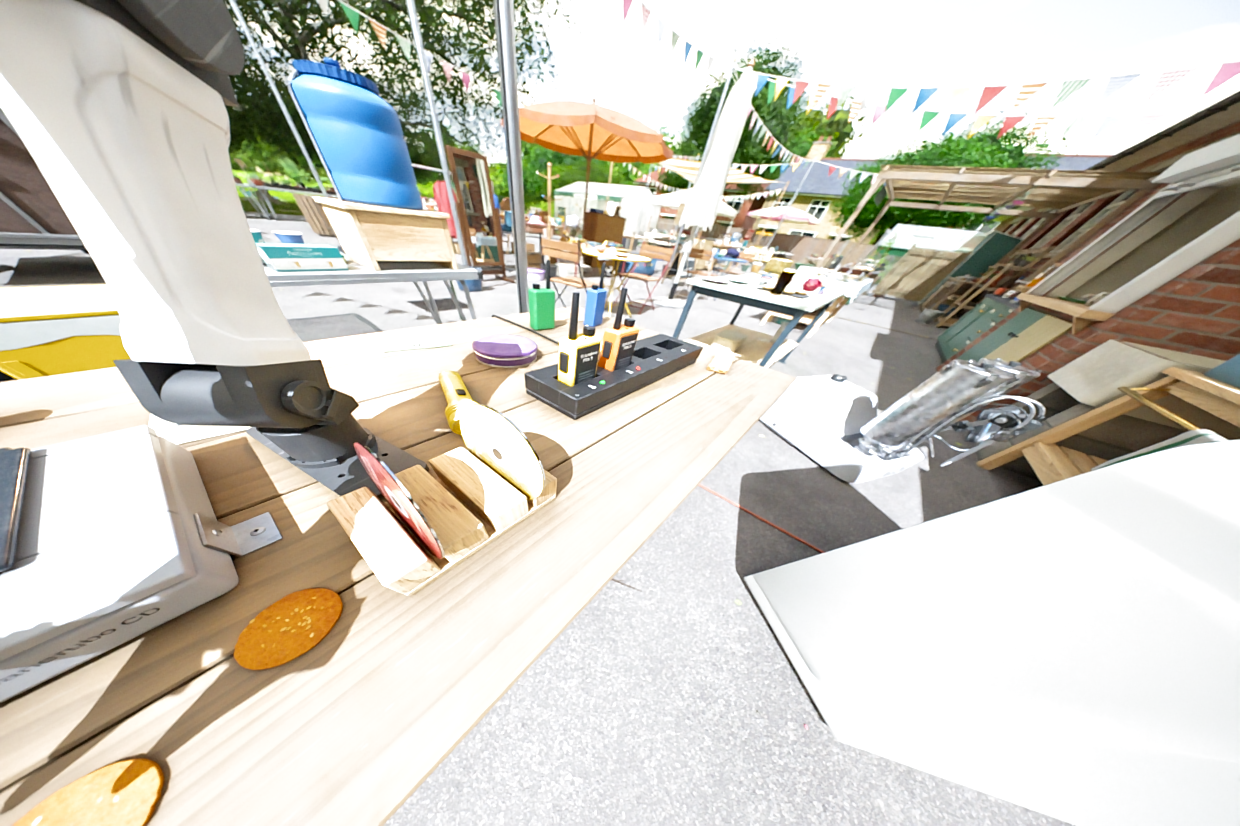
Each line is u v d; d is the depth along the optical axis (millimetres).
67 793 127
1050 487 330
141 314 165
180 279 162
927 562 436
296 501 256
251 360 187
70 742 139
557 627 202
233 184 178
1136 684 286
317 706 158
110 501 190
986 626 381
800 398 1426
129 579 156
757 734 616
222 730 148
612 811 514
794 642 678
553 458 340
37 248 2231
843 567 559
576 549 251
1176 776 272
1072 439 1375
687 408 473
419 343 549
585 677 659
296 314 2178
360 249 1029
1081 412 1321
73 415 307
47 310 731
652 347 569
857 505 1218
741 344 2093
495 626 198
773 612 741
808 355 2855
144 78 135
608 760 562
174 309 166
